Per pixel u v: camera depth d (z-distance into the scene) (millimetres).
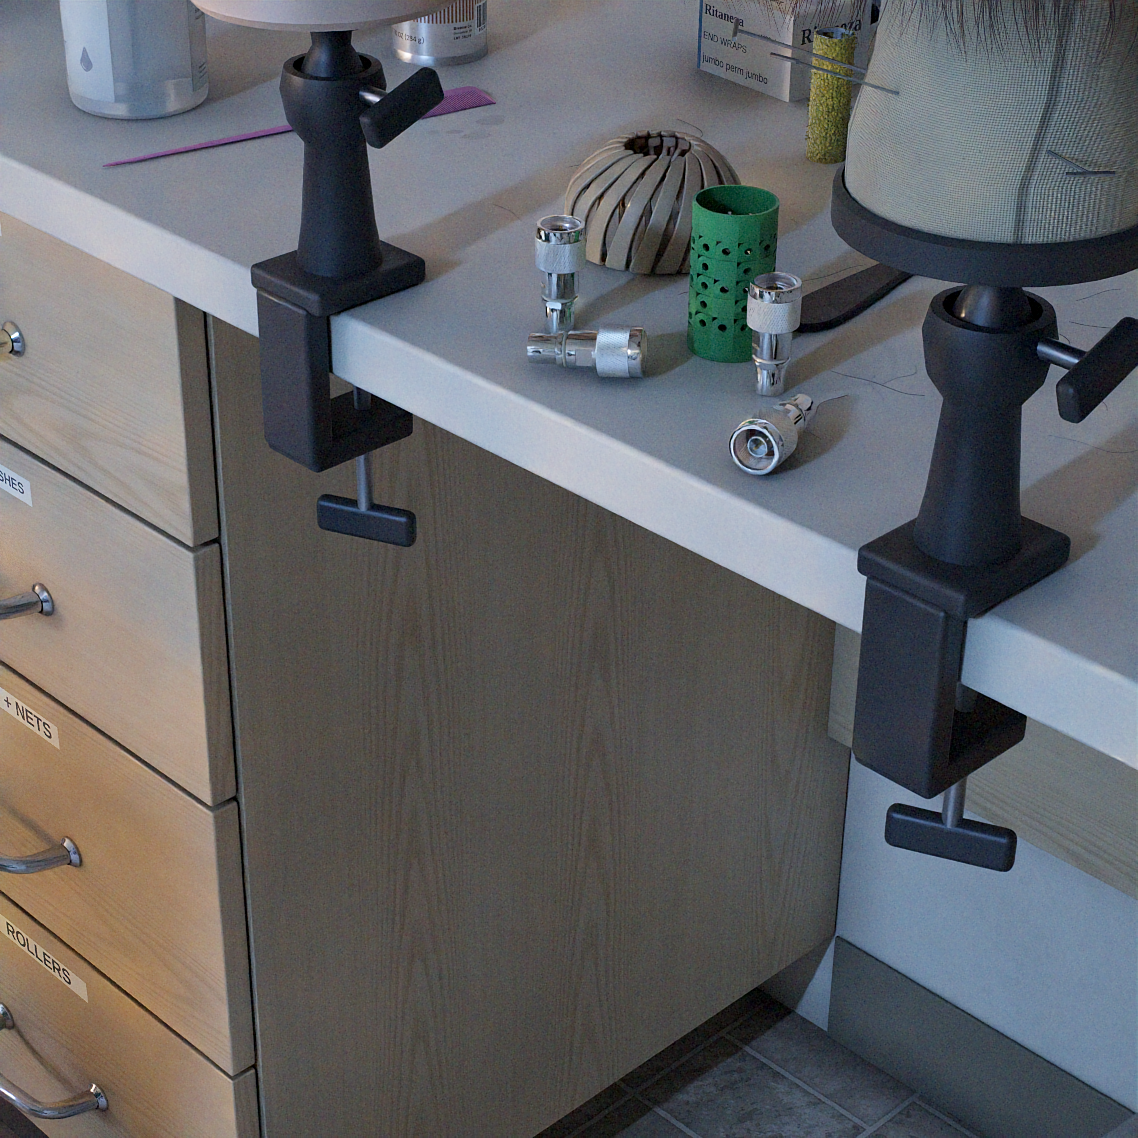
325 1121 1495
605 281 1056
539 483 1415
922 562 819
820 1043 1908
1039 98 707
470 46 1313
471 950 1538
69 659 1385
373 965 1472
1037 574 829
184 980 1421
